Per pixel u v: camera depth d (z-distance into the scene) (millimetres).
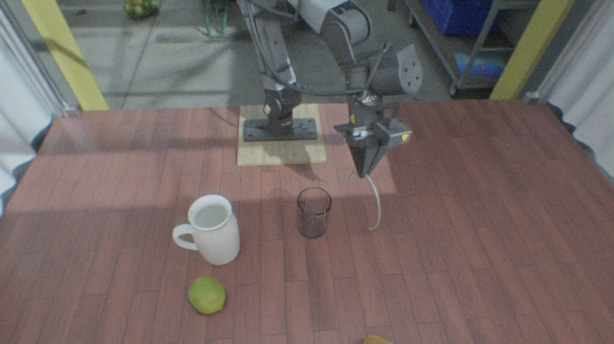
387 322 626
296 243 722
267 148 878
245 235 730
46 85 863
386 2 3447
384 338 608
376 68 546
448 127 971
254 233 734
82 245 702
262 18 663
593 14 853
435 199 808
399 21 3201
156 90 2424
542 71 1945
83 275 662
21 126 849
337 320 625
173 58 2686
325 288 662
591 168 889
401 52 521
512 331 623
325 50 2835
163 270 674
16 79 819
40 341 586
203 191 800
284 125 867
